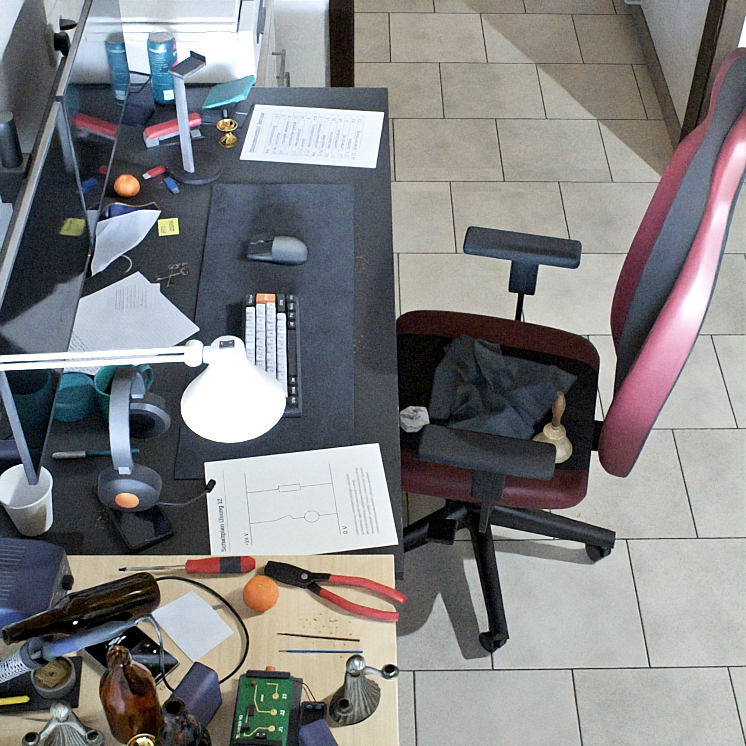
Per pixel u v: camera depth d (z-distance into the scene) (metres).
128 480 1.826
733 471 3.024
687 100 3.822
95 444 2.084
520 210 3.731
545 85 4.216
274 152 2.674
